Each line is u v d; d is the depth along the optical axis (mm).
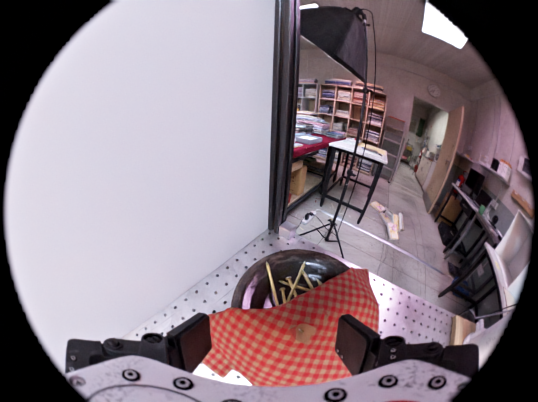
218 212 215
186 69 88
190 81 99
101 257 89
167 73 77
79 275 63
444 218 1357
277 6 73
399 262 1048
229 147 181
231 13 62
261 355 112
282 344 114
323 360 106
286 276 227
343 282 177
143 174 111
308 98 2785
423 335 111
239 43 102
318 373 94
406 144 4422
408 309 168
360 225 1482
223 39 87
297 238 335
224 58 106
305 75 2623
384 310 182
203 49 83
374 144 2552
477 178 602
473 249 623
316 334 120
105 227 90
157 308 172
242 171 218
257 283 205
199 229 198
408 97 1502
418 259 1024
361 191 2129
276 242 324
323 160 3269
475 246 597
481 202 519
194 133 135
